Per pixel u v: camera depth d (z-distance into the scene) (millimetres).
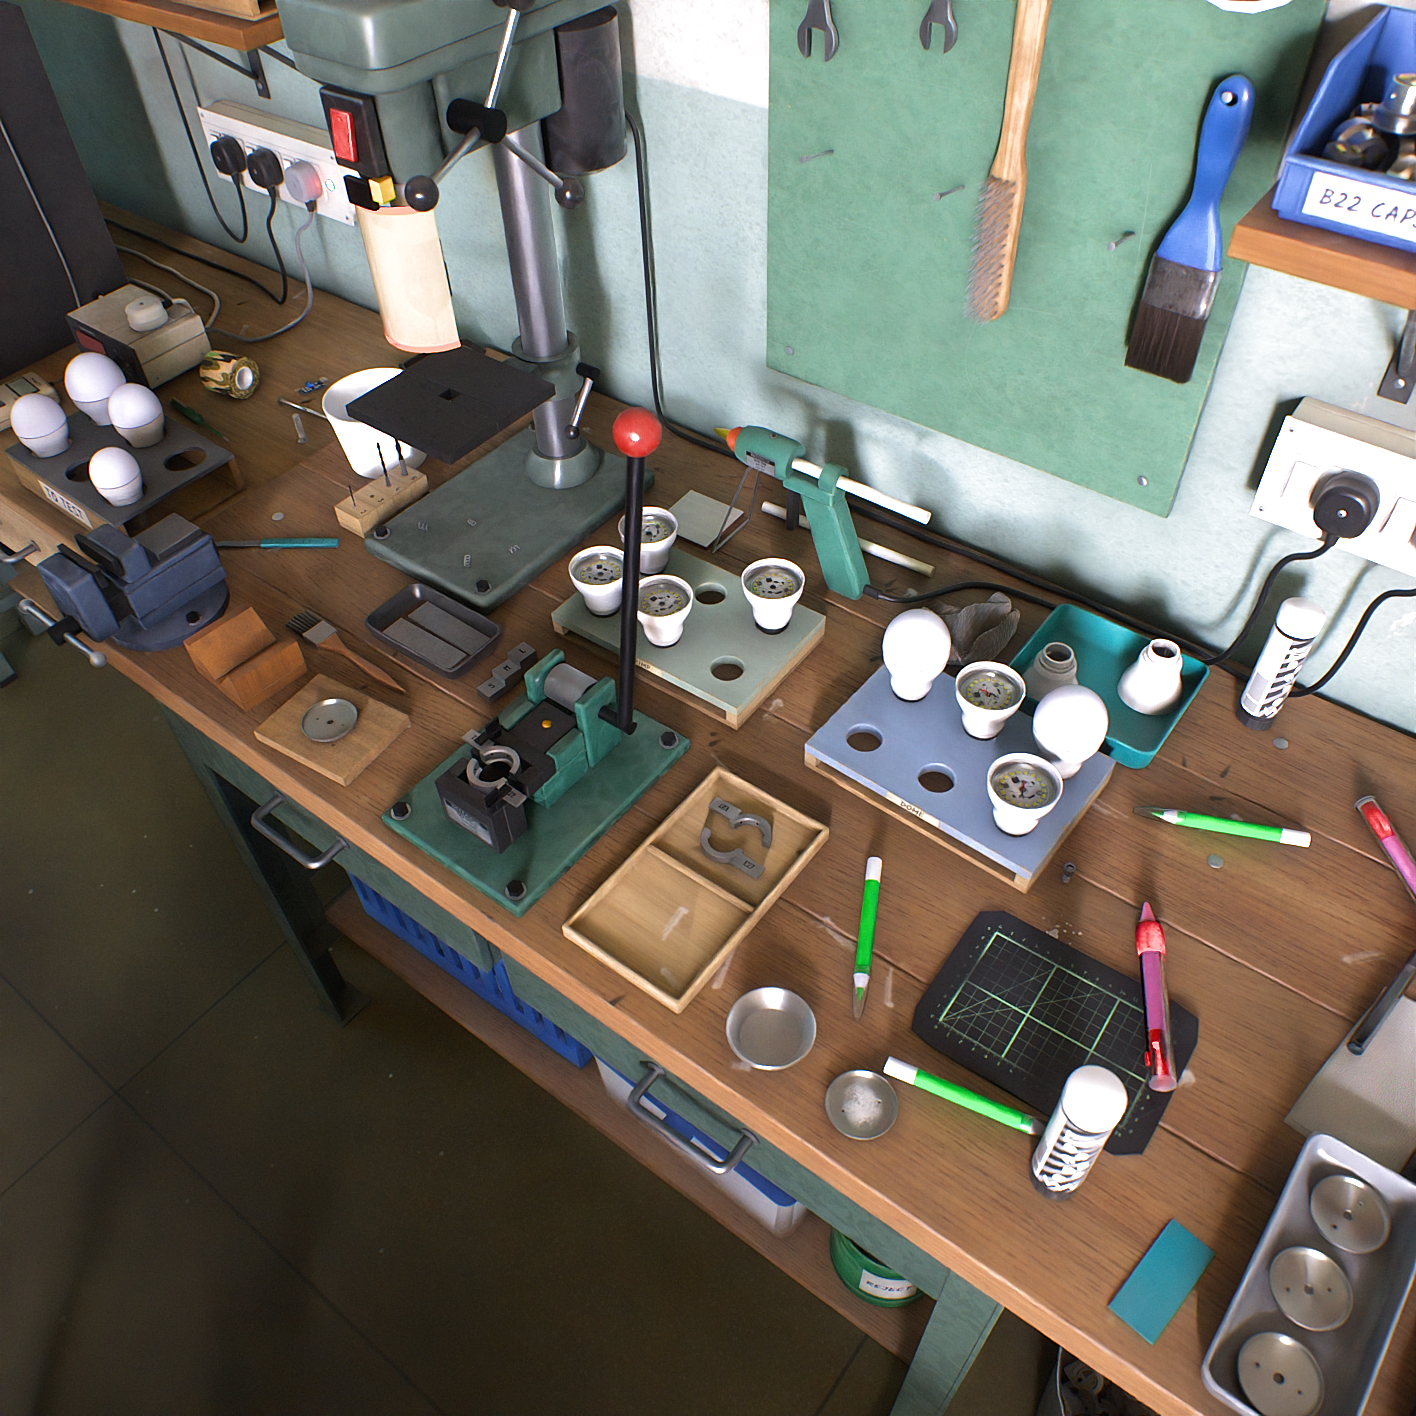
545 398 1105
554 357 1157
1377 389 869
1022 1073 816
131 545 1081
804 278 1124
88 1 1211
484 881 925
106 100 1726
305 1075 1705
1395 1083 802
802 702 1065
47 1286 1507
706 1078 830
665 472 1307
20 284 1491
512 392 1098
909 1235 776
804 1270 1316
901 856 948
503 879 926
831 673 1089
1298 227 648
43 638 2359
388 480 1257
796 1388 1410
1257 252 653
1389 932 886
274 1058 1724
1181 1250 733
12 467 1388
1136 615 1140
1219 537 1031
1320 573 991
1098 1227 746
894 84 946
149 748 2148
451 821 966
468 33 866
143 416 1294
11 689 2262
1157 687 1024
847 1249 1228
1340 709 1042
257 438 1412
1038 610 1140
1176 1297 714
